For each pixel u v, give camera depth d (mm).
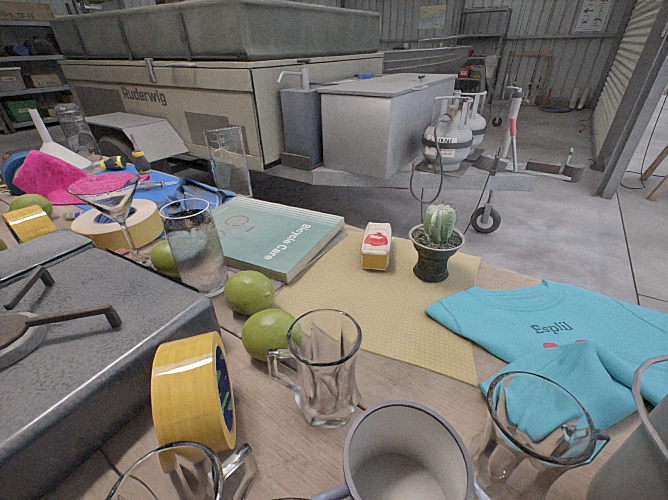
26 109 5556
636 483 205
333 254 579
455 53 4879
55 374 287
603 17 5858
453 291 488
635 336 406
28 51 5630
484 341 390
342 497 212
